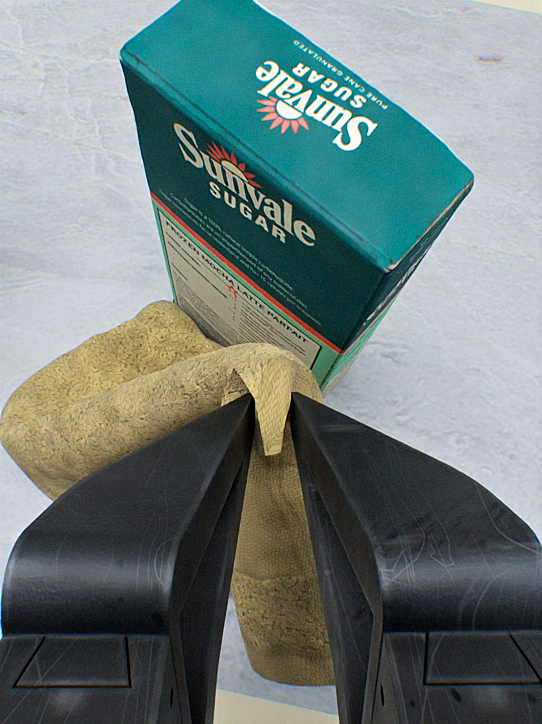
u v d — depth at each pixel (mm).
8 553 285
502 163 363
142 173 346
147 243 334
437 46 385
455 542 72
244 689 274
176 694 75
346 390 317
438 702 63
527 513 304
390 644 69
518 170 362
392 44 383
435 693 64
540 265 345
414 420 315
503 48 388
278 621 166
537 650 68
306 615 162
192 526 80
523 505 305
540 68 385
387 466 94
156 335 272
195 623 104
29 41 368
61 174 343
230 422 120
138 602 69
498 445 314
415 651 68
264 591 165
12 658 68
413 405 317
